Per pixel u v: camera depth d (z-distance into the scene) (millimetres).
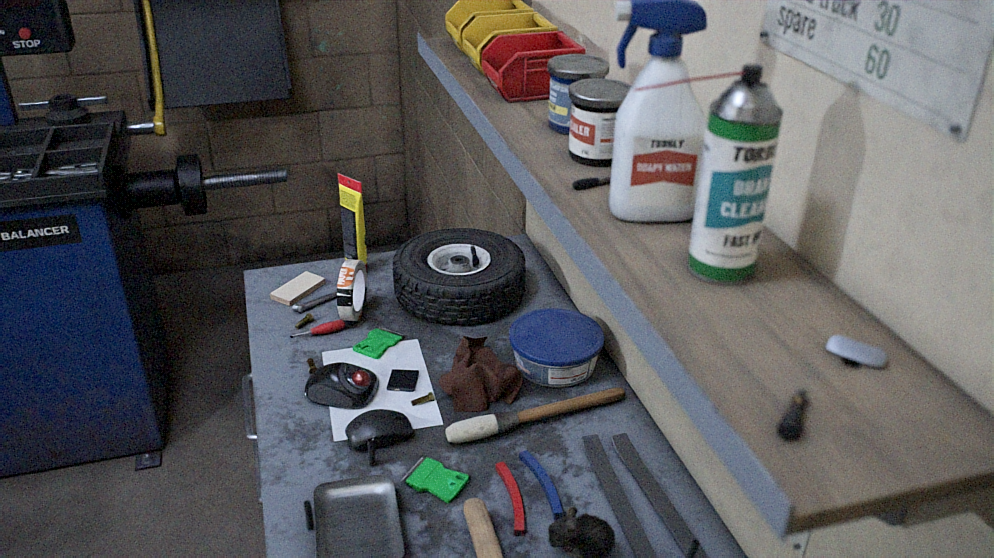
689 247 931
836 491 620
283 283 1712
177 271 3439
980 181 676
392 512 1172
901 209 765
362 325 1586
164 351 2829
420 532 1161
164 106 2851
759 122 776
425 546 1141
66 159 2188
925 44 709
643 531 1155
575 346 1425
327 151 3365
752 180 805
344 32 3159
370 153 3418
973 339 705
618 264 898
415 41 2919
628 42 897
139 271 2545
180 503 2373
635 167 941
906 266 768
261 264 3499
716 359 756
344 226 1692
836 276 866
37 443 2413
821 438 668
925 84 715
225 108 3175
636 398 1409
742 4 961
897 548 833
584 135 1097
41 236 2131
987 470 639
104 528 2294
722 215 827
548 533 1161
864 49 780
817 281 871
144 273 2637
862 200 813
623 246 932
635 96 919
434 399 1394
